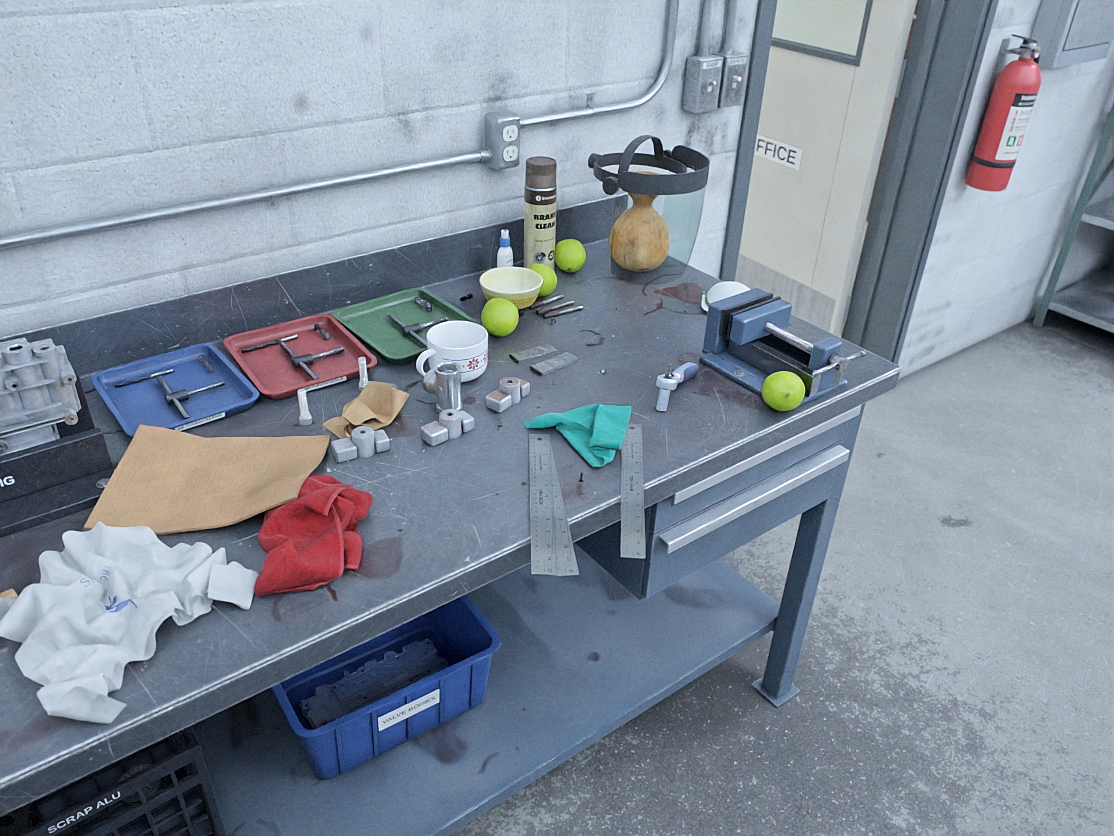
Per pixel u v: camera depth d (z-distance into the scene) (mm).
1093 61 3072
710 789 1834
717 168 2174
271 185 1520
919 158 2827
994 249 3275
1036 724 1994
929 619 2260
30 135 1273
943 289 3177
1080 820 1797
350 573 1085
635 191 1704
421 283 1780
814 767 1885
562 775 1852
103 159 1346
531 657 1834
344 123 1550
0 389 1119
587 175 1934
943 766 1895
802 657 2142
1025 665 2140
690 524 1422
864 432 2986
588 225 1980
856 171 2972
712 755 1903
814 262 3238
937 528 2569
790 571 1855
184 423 1315
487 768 1611
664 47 1900
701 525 1420
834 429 1588
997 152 2750
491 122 1696
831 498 1715
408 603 1065
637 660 1835
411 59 1568
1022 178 3152
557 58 1750
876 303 3127
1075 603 2323
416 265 1753
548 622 1918
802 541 1798
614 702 1743
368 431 1287
